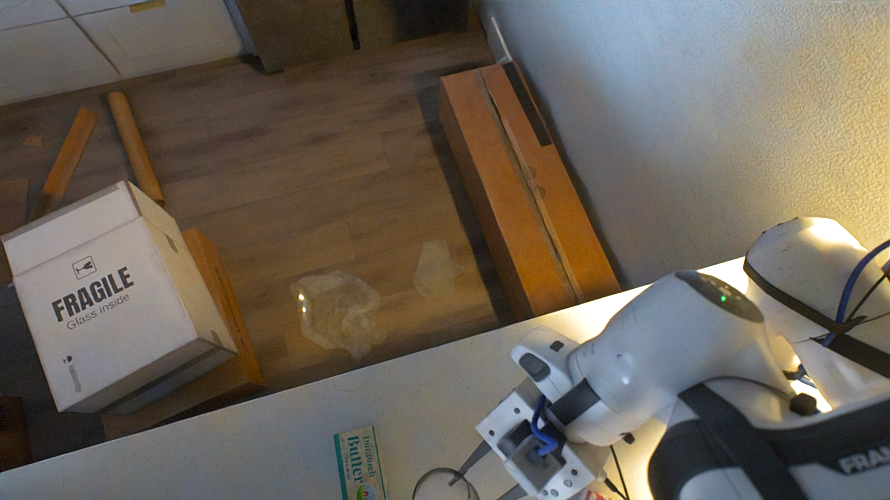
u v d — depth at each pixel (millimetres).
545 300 1551
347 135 2067
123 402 1365
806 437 284
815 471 281
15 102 2099
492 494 766
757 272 553
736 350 371
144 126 2069
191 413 1559
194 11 1852
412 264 1869
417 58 2213
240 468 774
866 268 491
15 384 1696
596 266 1593
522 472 403
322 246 1890
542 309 1541
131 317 1282
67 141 1991
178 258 1493
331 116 2099
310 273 1851
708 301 364
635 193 1405
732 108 976
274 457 781
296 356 1742
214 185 1976
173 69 2174
